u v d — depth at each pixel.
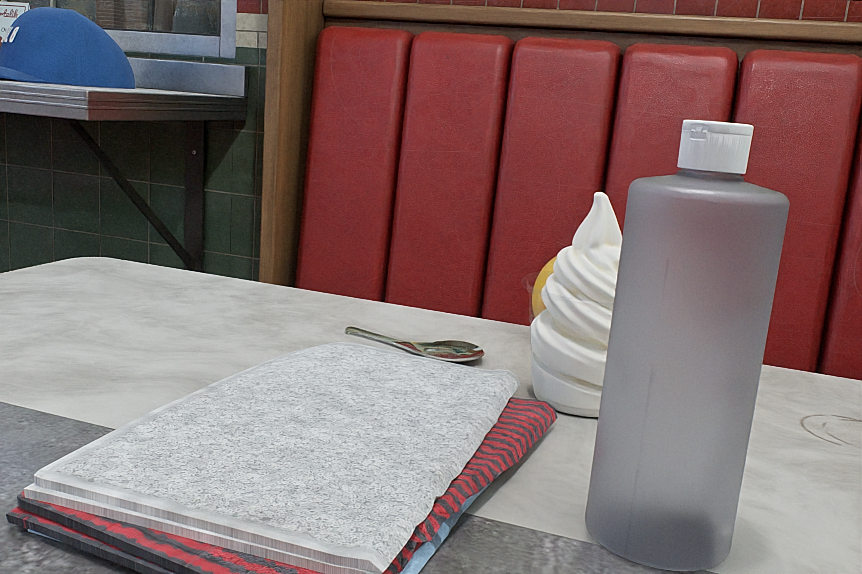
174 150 1.455
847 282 1.016
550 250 1.128
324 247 1.236
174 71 1.406
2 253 1.628
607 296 0.496
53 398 0.477
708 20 1.081
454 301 1.178
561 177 1.115
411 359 0.534
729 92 1.043
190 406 0.427
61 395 0.483
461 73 1.146
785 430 0.518
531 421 0.465
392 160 1.198
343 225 1.223
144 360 0.552
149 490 0.337
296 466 0.368
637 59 1.071
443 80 1.156
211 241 1.464
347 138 1.209
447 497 0.360
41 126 1.541
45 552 0.324
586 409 0.508
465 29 1.199
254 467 0.364
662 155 1.071
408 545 0.325
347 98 1.204
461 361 0.587
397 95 1.184
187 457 0.368
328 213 1.229
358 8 1.234
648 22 1.105
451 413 0.445
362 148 1.203
